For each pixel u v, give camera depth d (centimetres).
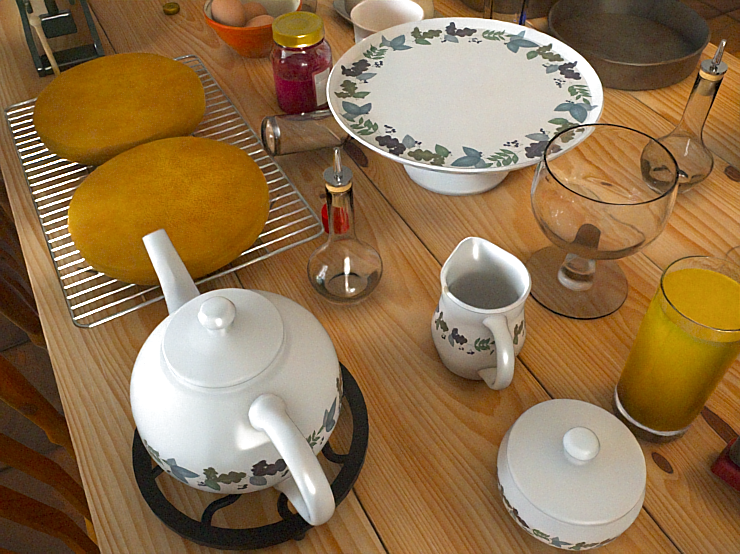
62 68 91.5
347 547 48.2
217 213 64.0
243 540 46.5
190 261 61.1
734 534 48.1
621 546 47.8
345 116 67.6
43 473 69.3
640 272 65.0
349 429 54.5
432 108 68.2
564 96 69.0
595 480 44.0
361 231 69.8
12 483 133.6
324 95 81.8
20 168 78.1
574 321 61.2
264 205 66.5
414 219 70.7
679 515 49.1
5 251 92.7
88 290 62.6
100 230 63.0
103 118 74.8
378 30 88.5
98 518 50.1
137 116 75.0
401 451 53.1
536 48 75.4
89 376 58.5
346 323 61.8
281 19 78.6
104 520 49.9
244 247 64.4
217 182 67.0
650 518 49.1
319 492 38.9
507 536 48.4
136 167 68.8
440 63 73.8
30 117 85.0
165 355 42.3
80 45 96.7
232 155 70.1
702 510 49.3
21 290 90.8
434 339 56.0
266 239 69.3
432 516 49.5
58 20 90.8
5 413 144.4
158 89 78.4
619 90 85.7
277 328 43.5
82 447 54.0
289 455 38.8
